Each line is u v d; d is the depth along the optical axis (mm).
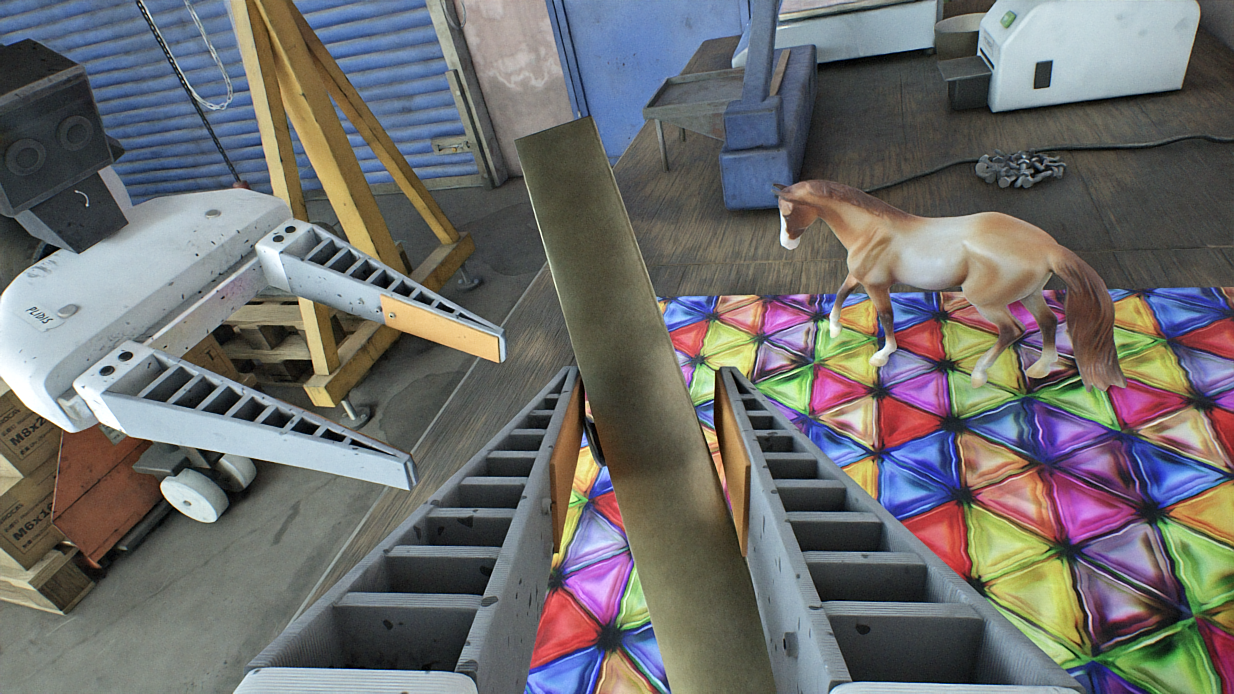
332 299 279
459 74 3197
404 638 75
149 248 259
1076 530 384
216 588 1647
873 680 74
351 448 213
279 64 1796
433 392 2124
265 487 1921
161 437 229
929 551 82
